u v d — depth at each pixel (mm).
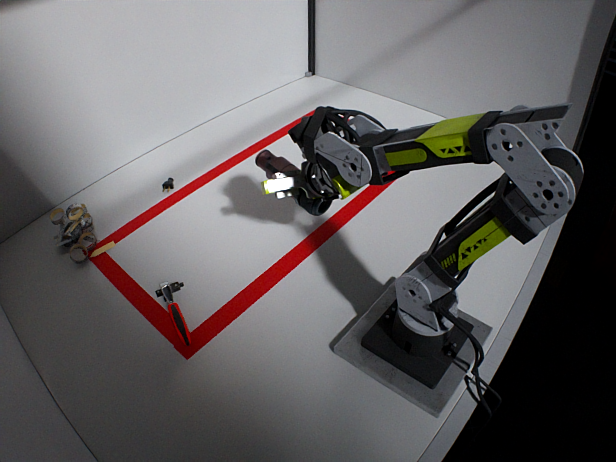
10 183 855
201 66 1177
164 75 1092
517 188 398
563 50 930
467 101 1230
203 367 665
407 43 1254
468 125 420
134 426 579
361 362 654
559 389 1435
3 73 725
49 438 349
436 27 1156
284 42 1396
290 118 1300
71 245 868
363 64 1412
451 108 1283
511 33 1008
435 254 521
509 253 852
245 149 1163
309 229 914
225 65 1247
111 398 612
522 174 381
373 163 514
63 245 882
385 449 559
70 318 730
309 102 1388
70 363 656
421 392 609
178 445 561
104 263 840
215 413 604
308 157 586
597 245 1872
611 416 1313
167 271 825
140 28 956
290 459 551
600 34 836
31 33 733
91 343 691
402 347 647
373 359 657
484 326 696
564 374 1483
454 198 994
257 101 1401
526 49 1005
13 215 894
